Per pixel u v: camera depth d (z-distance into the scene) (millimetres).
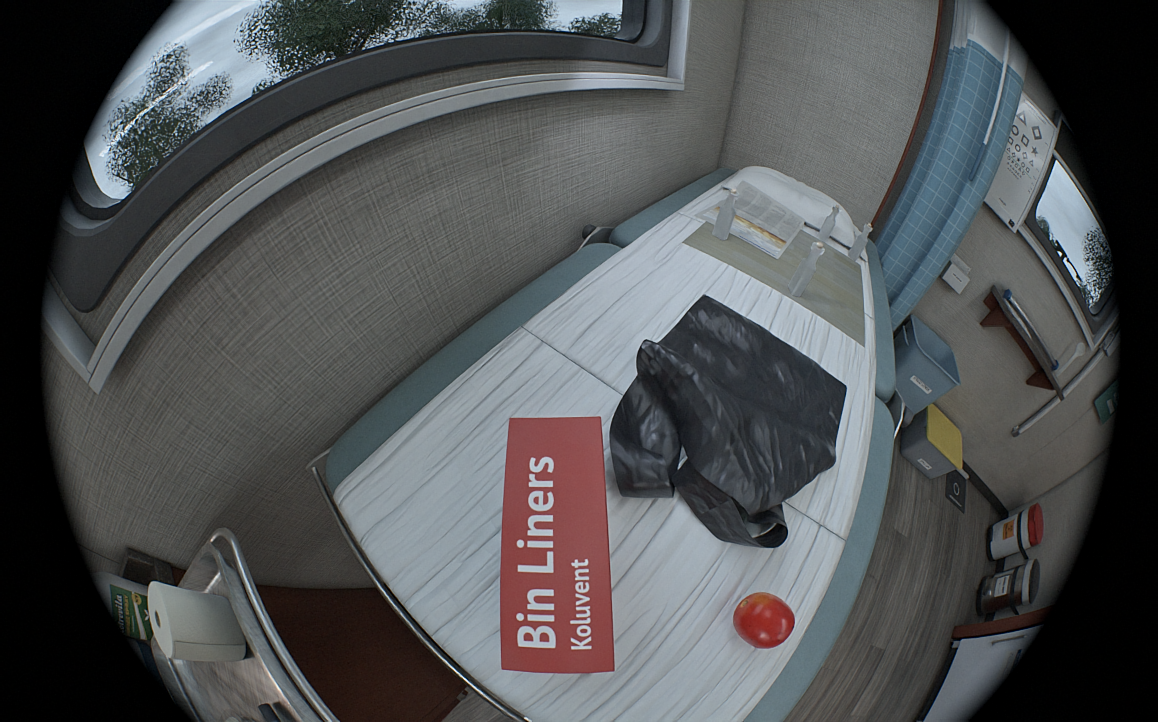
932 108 290
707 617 188
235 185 111
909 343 762
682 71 451
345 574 493
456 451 293
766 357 362
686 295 437
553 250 570
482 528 246
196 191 86
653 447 296
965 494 667
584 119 419
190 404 141
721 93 714
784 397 318
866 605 557
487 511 256
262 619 66
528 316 414
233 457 206
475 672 155
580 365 360
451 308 446
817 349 376
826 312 423
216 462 181
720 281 463
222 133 79
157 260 64
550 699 140
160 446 98
